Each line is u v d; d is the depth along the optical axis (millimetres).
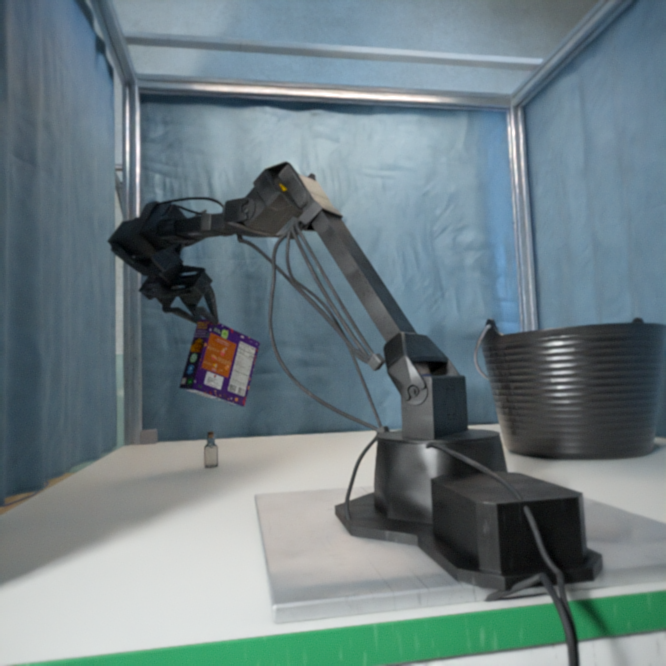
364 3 2259
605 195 1398
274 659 338
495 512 375
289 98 1641
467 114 1768
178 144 1609
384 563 425
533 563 376
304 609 356
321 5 2226
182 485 853
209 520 629
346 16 2241
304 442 1382
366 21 2254
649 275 1259
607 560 413
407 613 363
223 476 922
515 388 999
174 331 1565
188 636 341
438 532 455
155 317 1560
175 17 2121
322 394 1611
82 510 704
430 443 500
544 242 1675
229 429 1571
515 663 374
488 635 362
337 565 424
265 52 1474
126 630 353
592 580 373
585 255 1495
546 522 380
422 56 1520
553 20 2402
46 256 956
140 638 341
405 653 352
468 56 1543
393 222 1698
